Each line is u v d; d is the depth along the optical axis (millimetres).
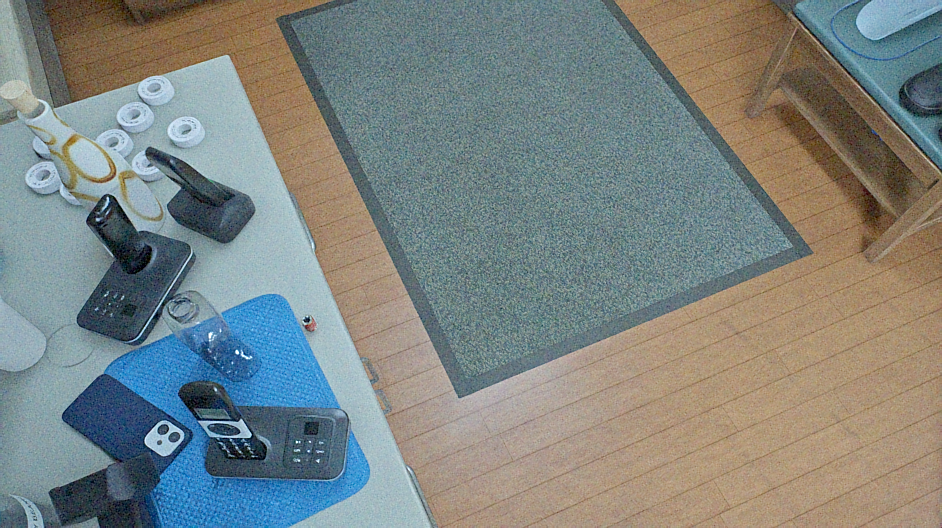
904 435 1723
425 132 2164
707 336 1851
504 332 1867
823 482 1680
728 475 1693
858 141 1932
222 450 804
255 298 946
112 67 2319
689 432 1741
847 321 1858
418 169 2104
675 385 1795
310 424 837
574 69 2258
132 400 878
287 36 2356
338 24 2372
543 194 2054
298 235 989
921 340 1829
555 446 1735
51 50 2340
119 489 760
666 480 1692
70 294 958
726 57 2268
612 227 1999
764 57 2264
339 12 2396
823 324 1856
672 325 1867
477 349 1848
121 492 760
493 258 1965
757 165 2082
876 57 1690
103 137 1055
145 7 2324
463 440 1748
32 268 977
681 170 2077
